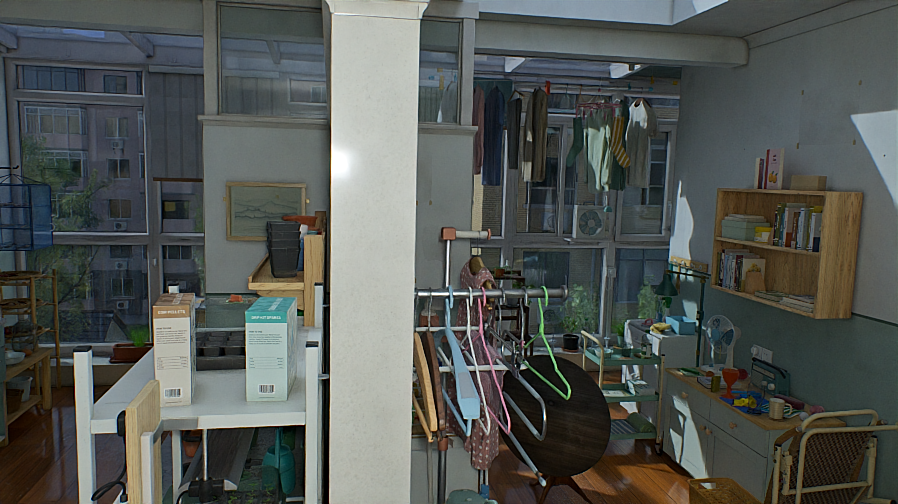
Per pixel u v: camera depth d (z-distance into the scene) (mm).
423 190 3560
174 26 3603
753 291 3908
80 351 1101
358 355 1008
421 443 2621
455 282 3654
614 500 3794
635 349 4622
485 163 5060
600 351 4541
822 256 3302
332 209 975
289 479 2029
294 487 2065
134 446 996
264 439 2444
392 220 993
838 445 3123
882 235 3189
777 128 3937
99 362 5602
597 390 3411
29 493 3706
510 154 4925
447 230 2147
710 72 4633
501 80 5230
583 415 3463
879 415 3202
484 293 1271
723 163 4473
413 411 2635
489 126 4917
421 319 2436
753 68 4164
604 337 6624
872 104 3253
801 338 3728
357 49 954
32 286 4935
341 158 969
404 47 965
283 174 3422
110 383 5565
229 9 3642
